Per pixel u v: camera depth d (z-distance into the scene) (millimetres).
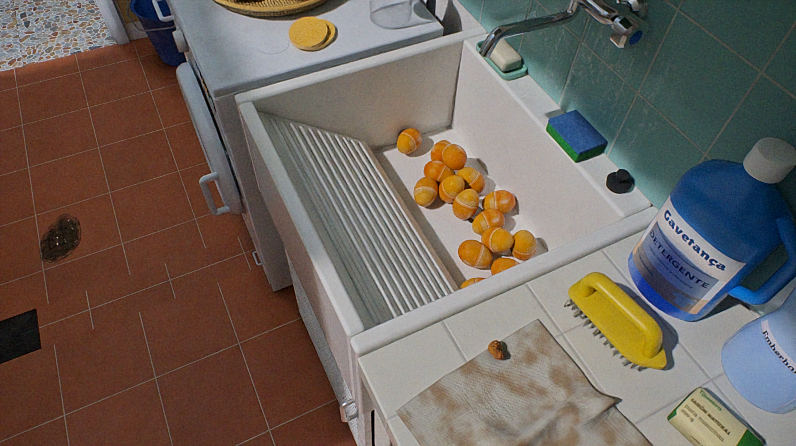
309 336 1728
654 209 956
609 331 789
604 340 820
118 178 2081
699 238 728
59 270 1839
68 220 1960
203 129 1399
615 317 803
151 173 2101
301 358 1685
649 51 856
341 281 854
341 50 1224
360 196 1119
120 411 1574
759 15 685
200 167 2127
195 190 2059
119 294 1794
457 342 810
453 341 811
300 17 1292
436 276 1066
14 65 2450
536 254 1202
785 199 737
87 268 1847
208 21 1271
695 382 786
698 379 789
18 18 2654
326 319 967
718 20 736
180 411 1580
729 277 729
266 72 1171
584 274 887
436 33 1291
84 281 1818
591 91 1004
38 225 1943
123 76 2424
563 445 727
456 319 832
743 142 764
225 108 1179
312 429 1562
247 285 1829
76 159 2131
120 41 2543
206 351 1689
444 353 800
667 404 766
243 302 1791
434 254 1133
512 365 791
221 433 1548
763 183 655
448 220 1249
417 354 797
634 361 767
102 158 2138
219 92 1142
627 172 961
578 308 827
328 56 1210
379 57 1178
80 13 2693
